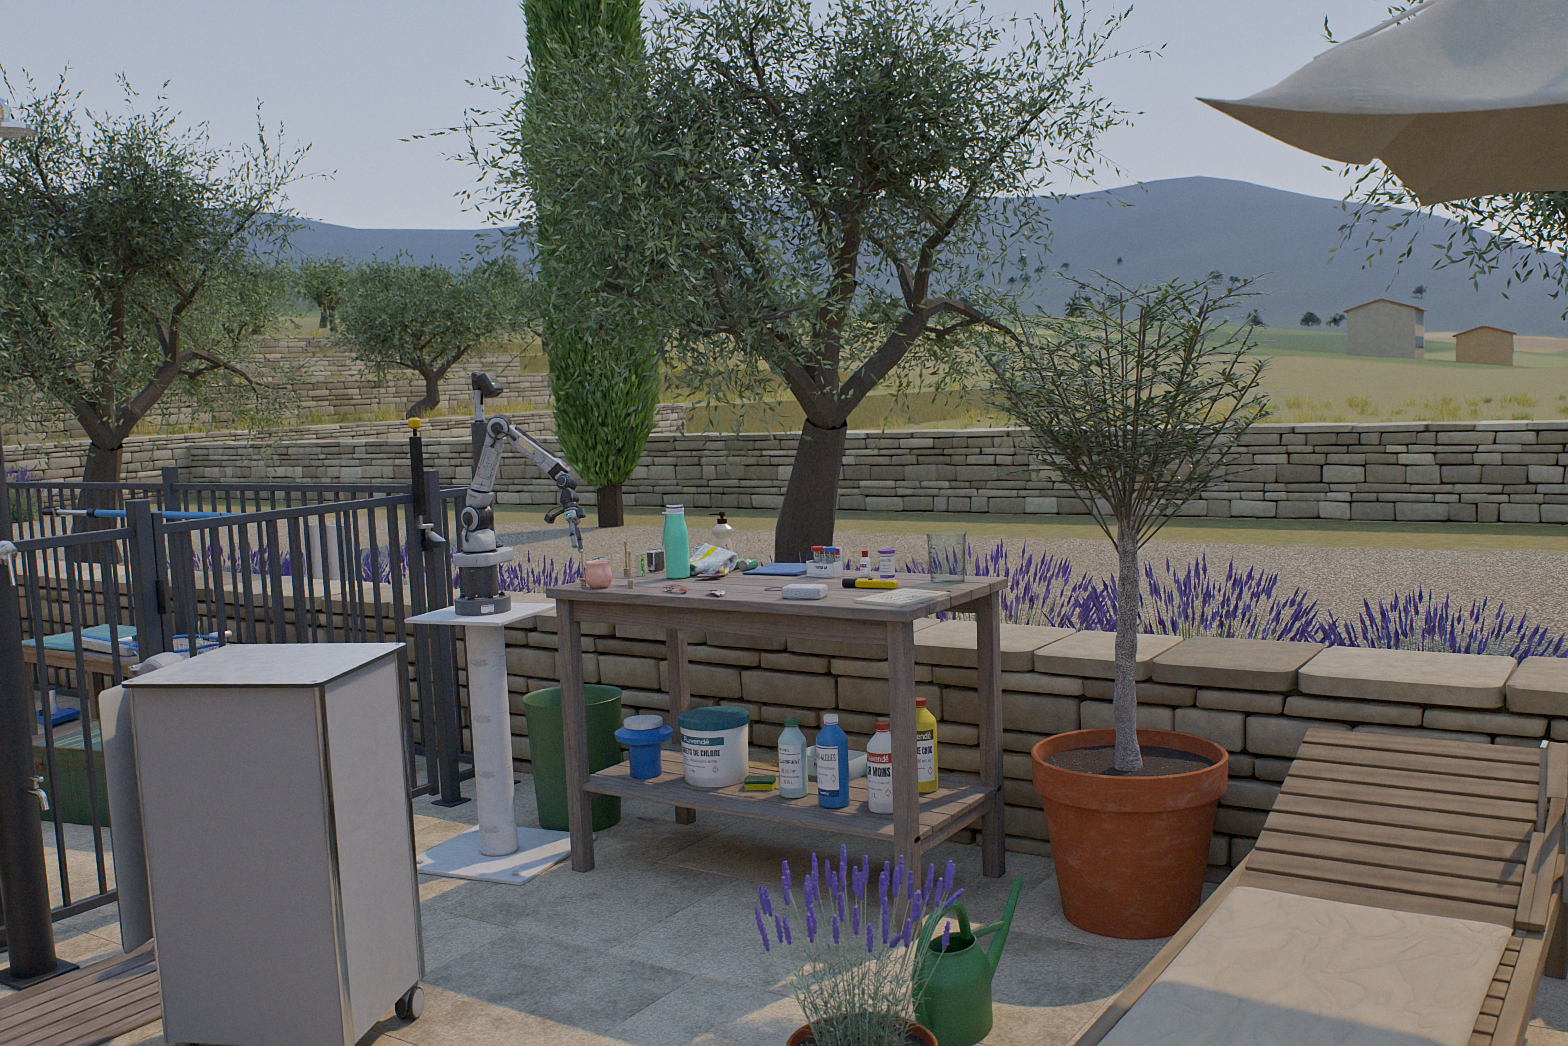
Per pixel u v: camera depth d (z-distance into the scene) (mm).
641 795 4077
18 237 11217
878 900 3900
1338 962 2539
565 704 4180
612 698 4781
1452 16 1885
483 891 4095
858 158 8812
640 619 4010
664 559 4431
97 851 3885
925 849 3653
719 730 4091
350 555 4598
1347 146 2118
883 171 9285
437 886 4150
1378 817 3174
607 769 4352
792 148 8779
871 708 4474
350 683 2979
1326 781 3345
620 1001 3321
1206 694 3868
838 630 3648
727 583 4089
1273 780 3834
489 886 4134
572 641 4150
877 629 3583
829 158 8993
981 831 4334
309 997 2916
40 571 7286
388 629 5690
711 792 4072
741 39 8806
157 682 2884
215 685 2849
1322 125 2024
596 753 4572
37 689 6954
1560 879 3009
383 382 33027
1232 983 2476
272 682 2839
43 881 3561
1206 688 3901
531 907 3953
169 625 4048
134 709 2905
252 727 2867
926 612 3570
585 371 14010
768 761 4358
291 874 2891
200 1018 2965
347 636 5595
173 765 2907
